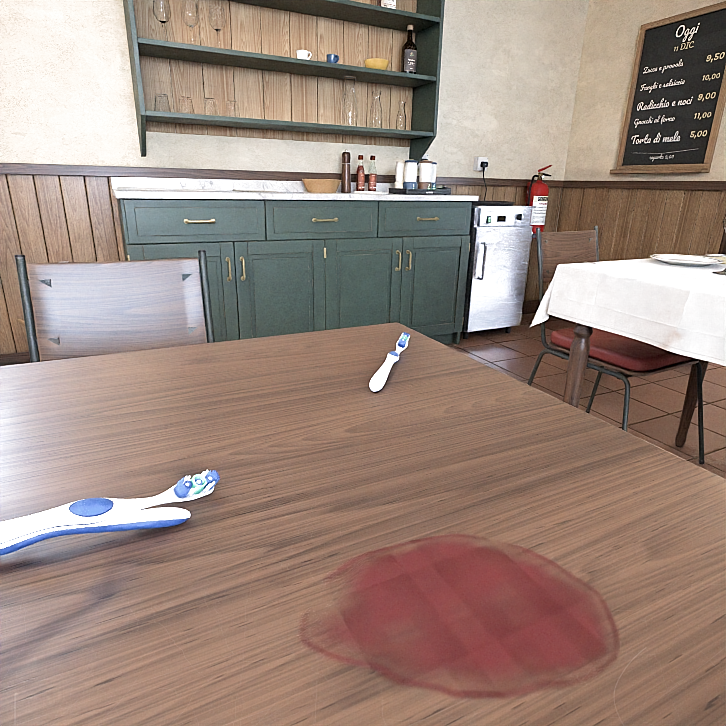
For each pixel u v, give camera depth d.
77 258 2.603
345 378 0.592
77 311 1.001
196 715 0.215
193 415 0.490
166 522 0.324
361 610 0.269
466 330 3.320
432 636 0.254
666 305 1.237
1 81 2.263
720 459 1.936
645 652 0.249
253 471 0.397
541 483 0.390
